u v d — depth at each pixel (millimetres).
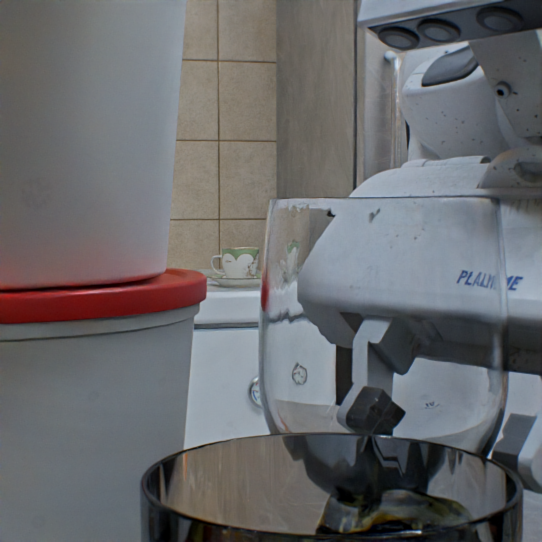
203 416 1854
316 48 2168
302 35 2279
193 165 2532
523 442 300
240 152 2556
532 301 323
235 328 1863
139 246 358
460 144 438
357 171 1910
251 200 2571
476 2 321
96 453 337
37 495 328
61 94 324
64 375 326
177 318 361
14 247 324
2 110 317
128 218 351
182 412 382
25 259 326
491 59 352
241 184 2562
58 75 323
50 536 332
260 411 1877
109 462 342
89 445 335
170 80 368
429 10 335
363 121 1872
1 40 313
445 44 355
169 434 369
